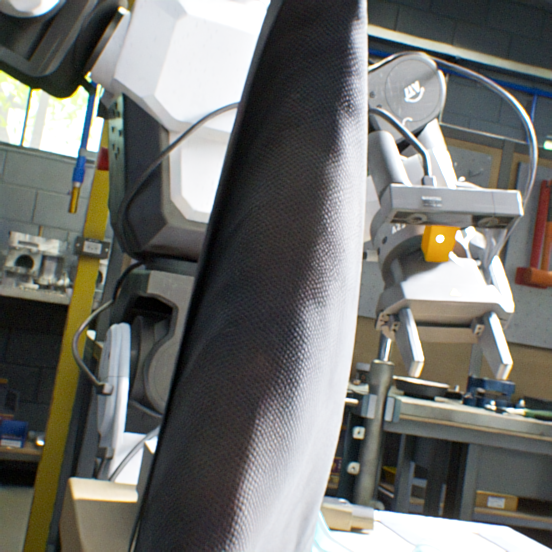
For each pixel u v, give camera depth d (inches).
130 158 39.11
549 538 222.92
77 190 100.38
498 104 231.74
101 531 22.52
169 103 37.70
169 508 12.99
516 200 32.27
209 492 12.86
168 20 37.91
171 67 37.72
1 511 160.81
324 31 15.97
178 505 12.89
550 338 114.42
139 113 38.86
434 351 111.08
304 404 14.25
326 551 22.72
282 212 14.79
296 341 14.17
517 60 233.38
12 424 188.47
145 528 13.54
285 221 14.72
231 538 12.75
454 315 32.48
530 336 113.68
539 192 114.43
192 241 39.36
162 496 13.27
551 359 115.34
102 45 39.49
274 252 14.51
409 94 43.44
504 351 31.23
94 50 39.57
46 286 182.70
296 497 16.13
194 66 38.04
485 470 117.62
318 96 15.57
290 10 16.34
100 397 40.27
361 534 27.04
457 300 31.99
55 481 98.37
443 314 32.39
